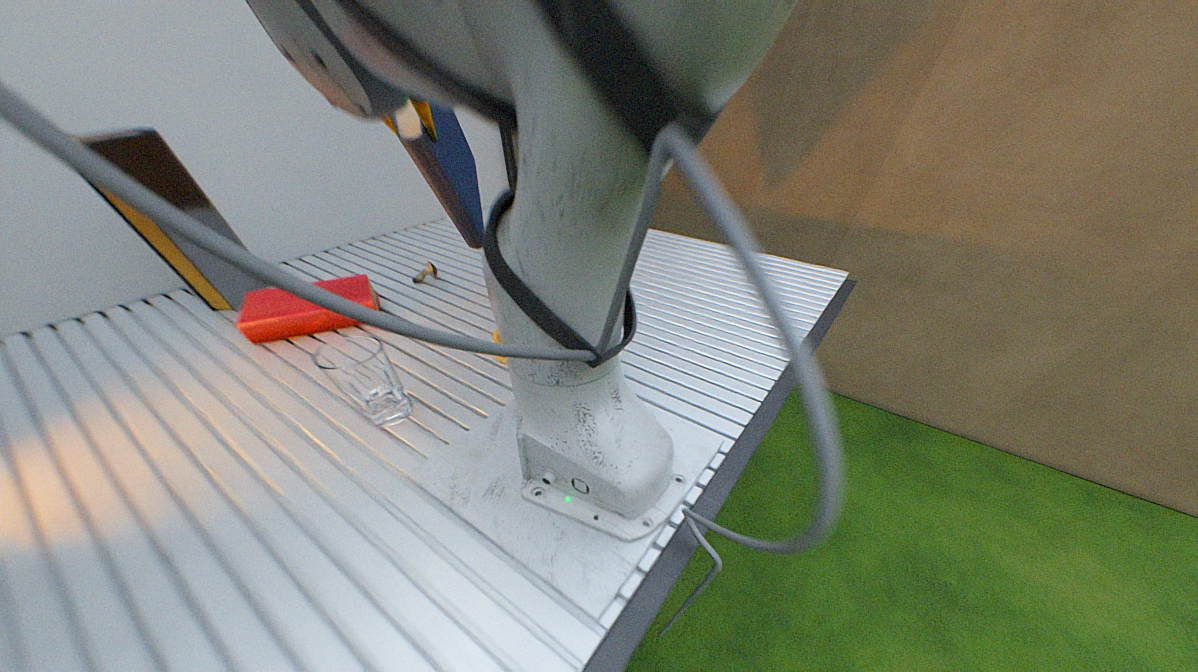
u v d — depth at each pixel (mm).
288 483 393
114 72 558
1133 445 1369
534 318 209
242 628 292
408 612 302
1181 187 970
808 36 1168
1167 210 1005
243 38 637
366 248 895
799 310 691
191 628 292
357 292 640
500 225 192
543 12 109
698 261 863
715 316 670
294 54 220
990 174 1141
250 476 399
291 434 445
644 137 129
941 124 1131
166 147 561
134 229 546
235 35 629
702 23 106
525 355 188
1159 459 1353
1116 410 1332
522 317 214
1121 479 1458
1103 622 1132
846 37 1126
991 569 1249
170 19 574
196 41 602
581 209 160
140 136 527
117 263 647
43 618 296
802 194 1444
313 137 769
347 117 796
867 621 1126
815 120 1285
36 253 579
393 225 975
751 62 123
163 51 582
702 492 396
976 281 1320
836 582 1211
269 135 717
